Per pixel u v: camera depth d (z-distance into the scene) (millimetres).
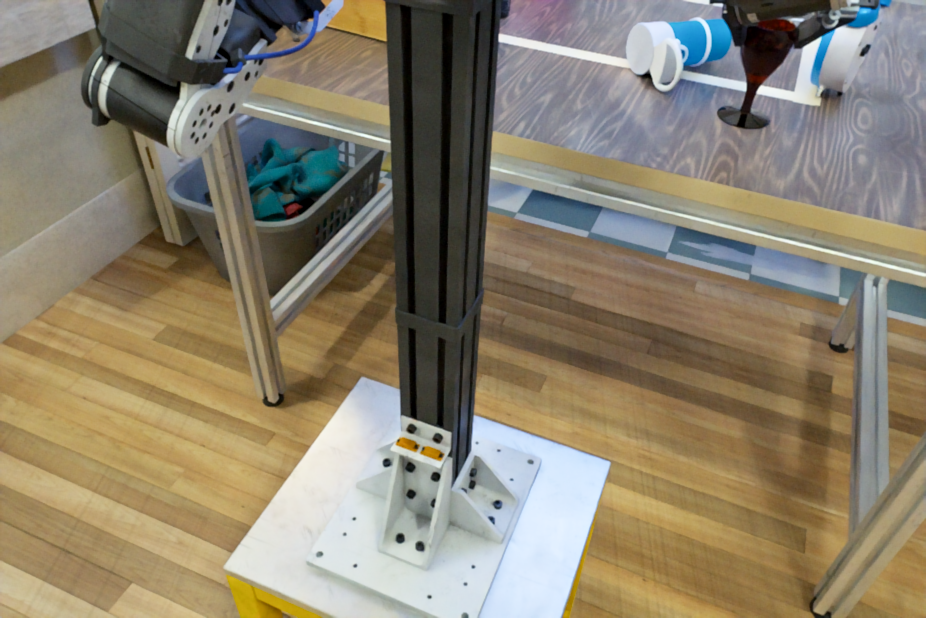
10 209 1651
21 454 1480
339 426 961
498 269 1992
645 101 1015
